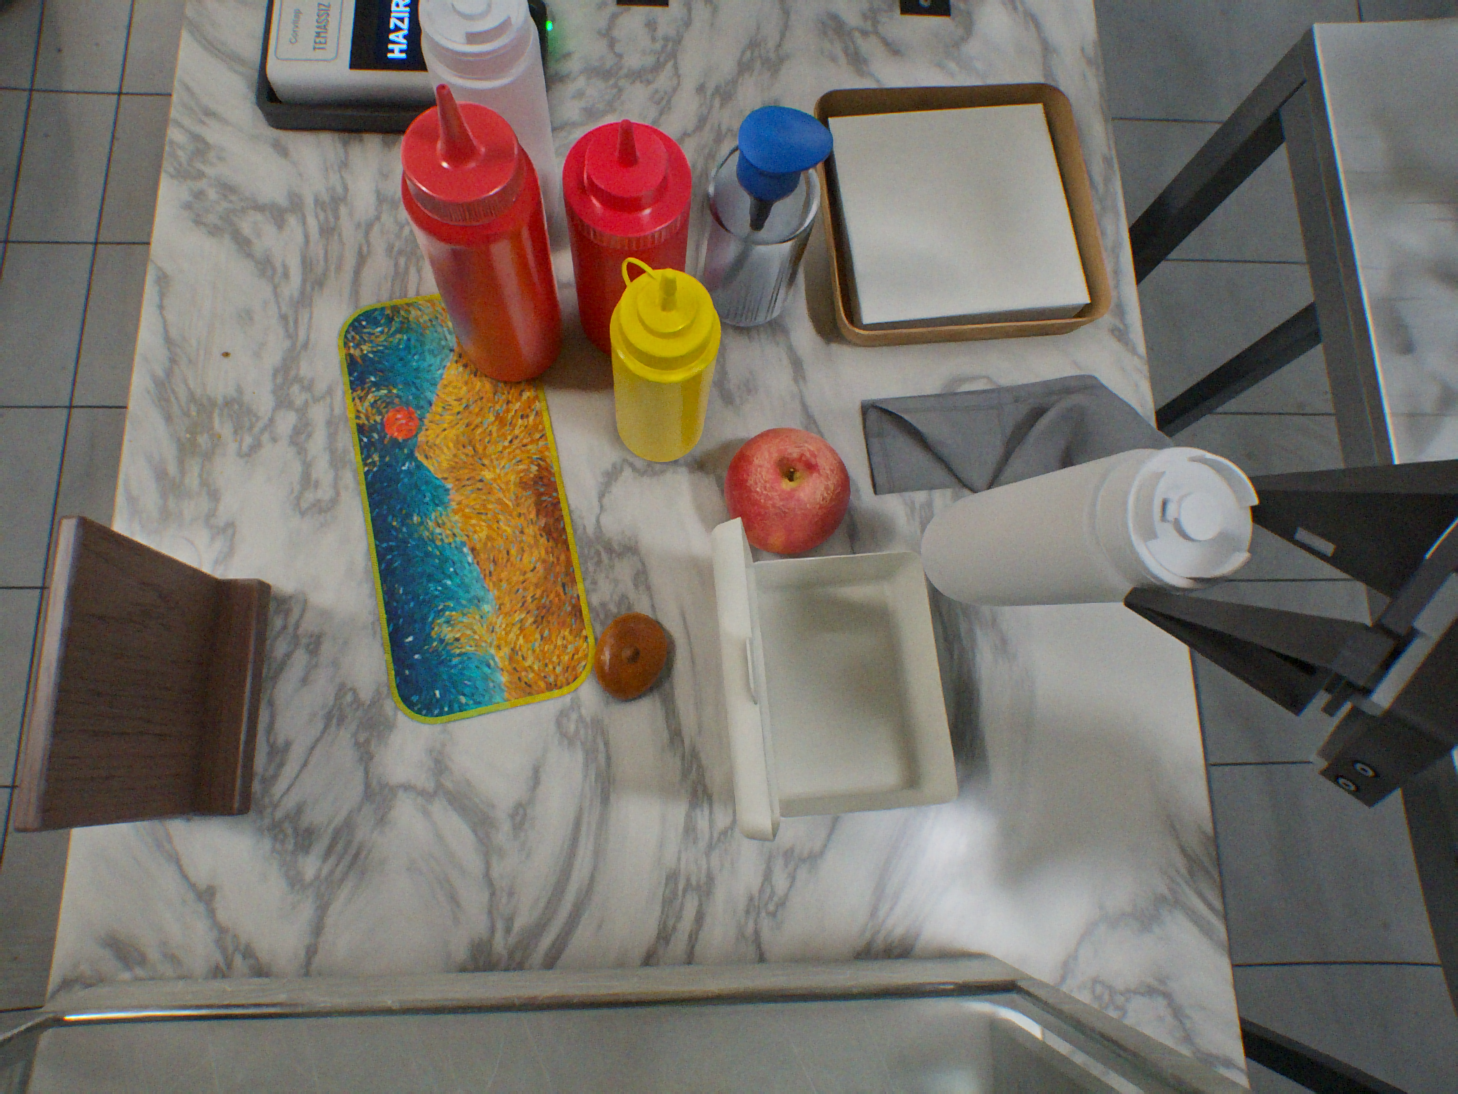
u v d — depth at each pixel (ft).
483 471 2.049
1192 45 6.168
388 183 2.210
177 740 1.715
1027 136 2.242
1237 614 1.082
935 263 2.145
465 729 1.918
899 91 2.230
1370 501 1.094
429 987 1.676
